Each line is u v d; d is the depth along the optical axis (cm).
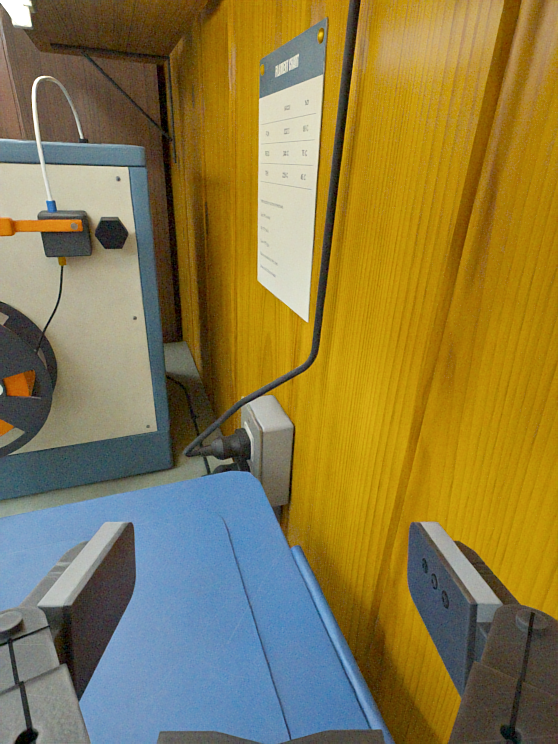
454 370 21.4
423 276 22.2
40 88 92.4
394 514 27.9
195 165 78.0
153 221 111.9
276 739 20.4
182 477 71.4
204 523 31.8
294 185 36.1
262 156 42.7
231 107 52.5
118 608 10.8
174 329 127.0
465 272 19.5
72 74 93.2
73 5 52.3
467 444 20.6
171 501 33.9
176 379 101.1
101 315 57.0
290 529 49.5
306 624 25.6
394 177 23.5
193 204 84.9
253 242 49.7
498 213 17.8
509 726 5.3
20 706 5.5
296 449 44.2
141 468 69.7
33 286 52.6
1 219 44.7
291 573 28.6
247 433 46.1
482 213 18.2
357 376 30.1
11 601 25.8
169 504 33.6
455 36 18.3
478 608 8.4
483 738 5.1
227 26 49.2
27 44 88.6
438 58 19.4
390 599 29.9
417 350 23.4
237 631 24.8
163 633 24.5
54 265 52.4
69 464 65.0
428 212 21.2
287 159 36.8
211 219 70.4
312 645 24.5
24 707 5.4
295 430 44.0
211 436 81.8
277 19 35.7
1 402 50.0
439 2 18.9
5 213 48.4
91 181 49.8
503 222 17.5
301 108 33.0
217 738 5.8
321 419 37.1
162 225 113.0
